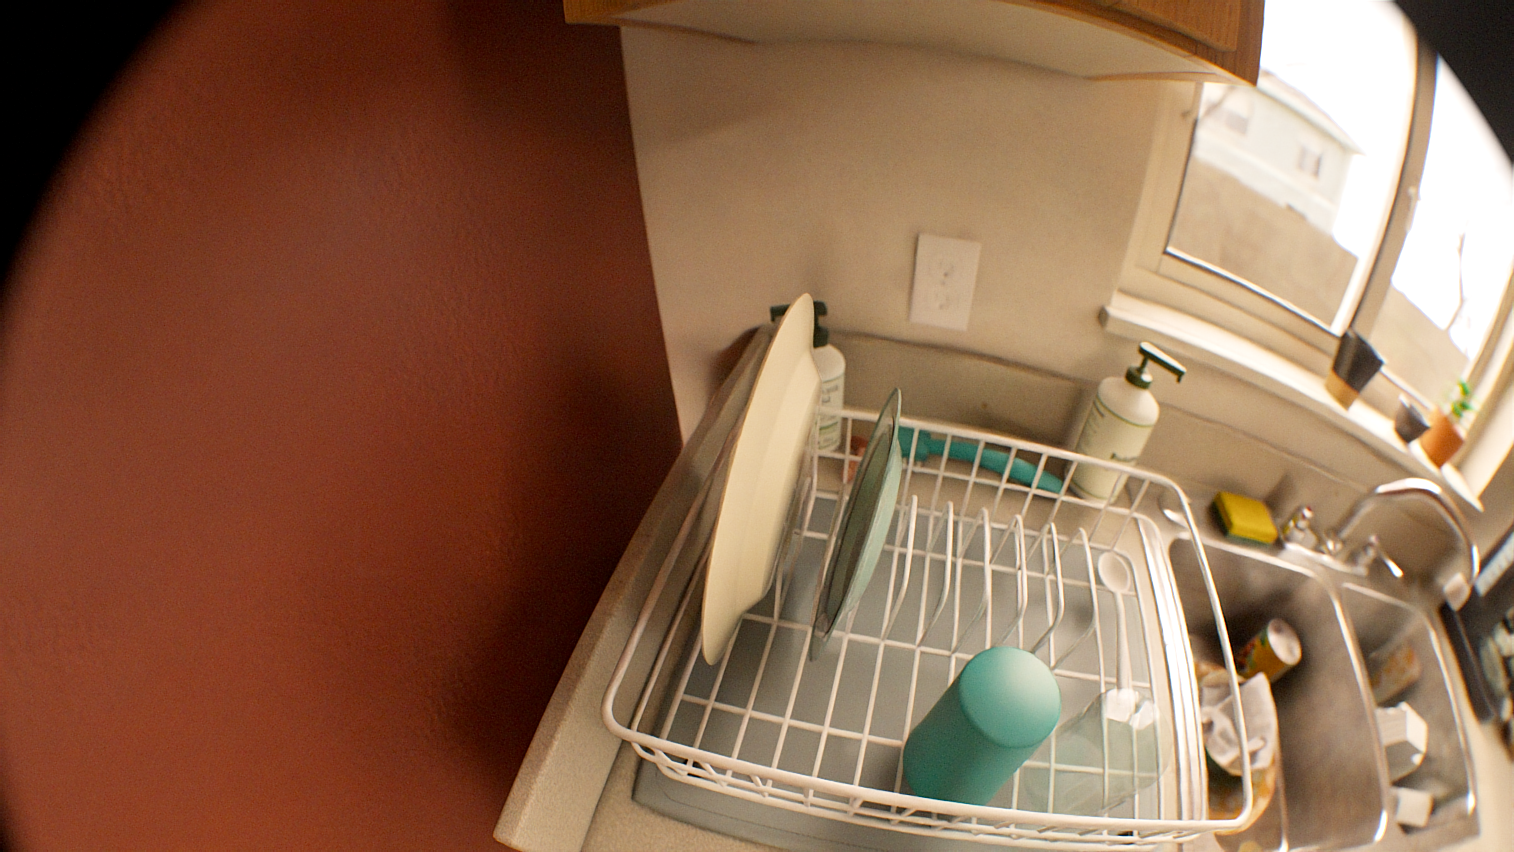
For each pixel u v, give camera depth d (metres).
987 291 0.500
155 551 0.118
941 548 0.503
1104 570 0.445
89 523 0.073
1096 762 0.359
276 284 0.156
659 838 0.345
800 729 0.395
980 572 0.484
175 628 0.133
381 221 0.209
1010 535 0.512
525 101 0.271
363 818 0.275
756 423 0.235
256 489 0.182
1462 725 0.254
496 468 0.402
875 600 0.468
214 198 0.090
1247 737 0.466
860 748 0.362
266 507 0.191
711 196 0.485
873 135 0.393
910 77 0.331
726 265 0.555
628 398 0.604
